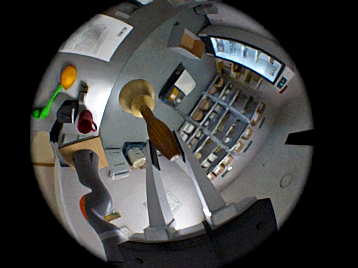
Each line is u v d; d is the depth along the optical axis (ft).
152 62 3.291
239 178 6.349
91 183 0.997
